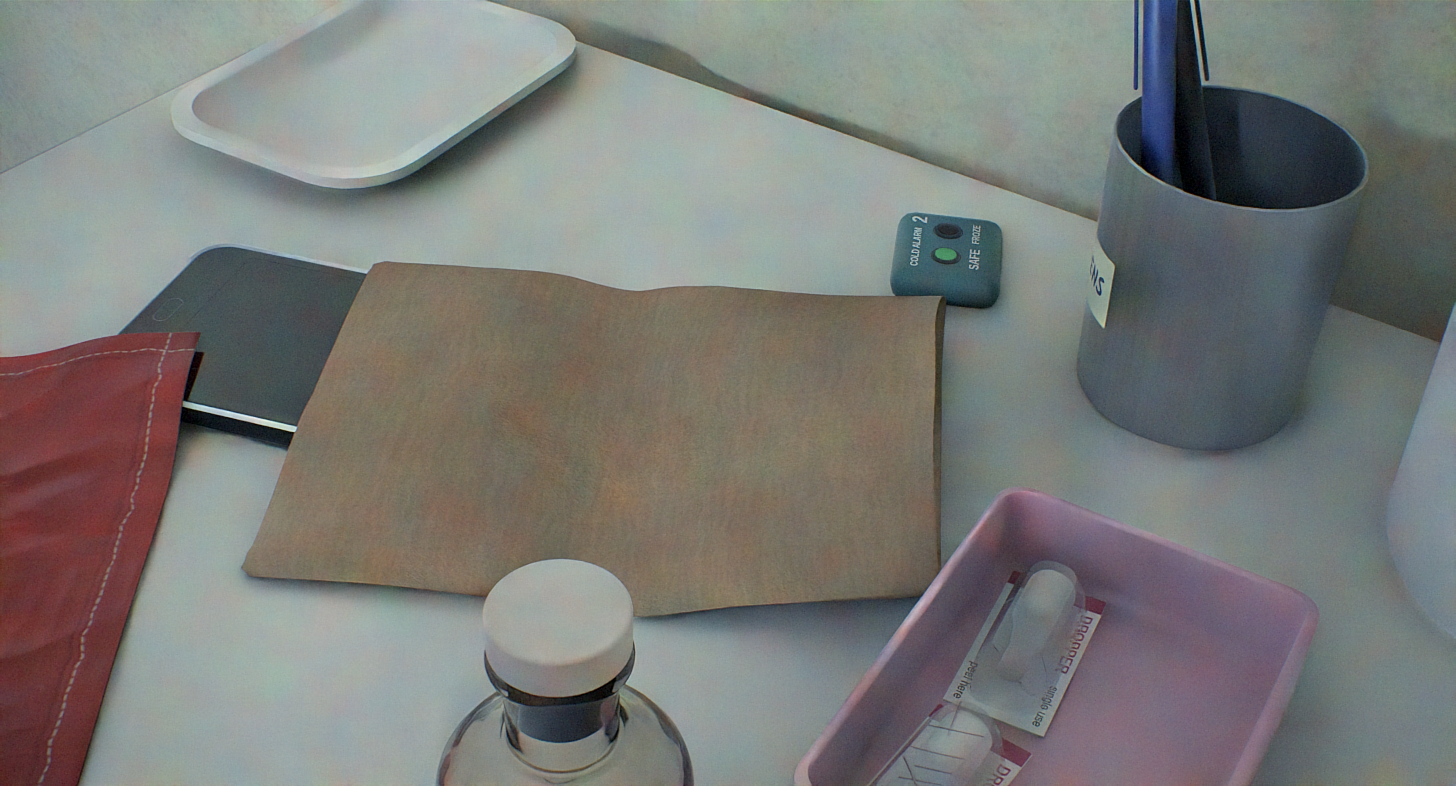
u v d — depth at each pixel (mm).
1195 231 468
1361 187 471
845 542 442
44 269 565
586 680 300
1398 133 580
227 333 526
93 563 454
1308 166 513
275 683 426
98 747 407
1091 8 621
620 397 505
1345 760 419
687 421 489
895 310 509
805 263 585
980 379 537
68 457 486
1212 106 519
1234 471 506
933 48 667
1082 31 628
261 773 403
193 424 504
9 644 429
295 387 506
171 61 946
